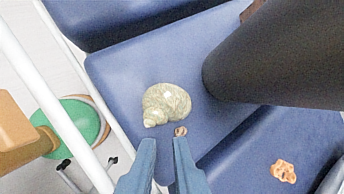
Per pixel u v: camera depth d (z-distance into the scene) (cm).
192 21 30.6
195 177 5.0
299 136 40.1
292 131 39.2
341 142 47.7
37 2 32.2
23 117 13.7
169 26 28.9
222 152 33.8
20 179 66.9
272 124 36.8
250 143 33.8
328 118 46.2
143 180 5.0
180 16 37.9
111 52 24.2
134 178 5.0
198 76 29.8
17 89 69.3
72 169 74.4
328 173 40.2
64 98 64.5
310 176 40.3
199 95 29.5
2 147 11.0
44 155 54.9
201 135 28.9
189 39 29.8
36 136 13.8
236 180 31.0
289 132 38.7
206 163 33.0
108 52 24.1
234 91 20.4
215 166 31.2
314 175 41.0
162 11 30.9
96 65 23.1
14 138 11.7
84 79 34.0
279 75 11.7
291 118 39.5
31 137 13.3
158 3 28.9
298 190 38.0
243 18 34.3
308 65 9.2
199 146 28.5
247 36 14.5
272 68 11.9
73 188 66.0
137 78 25.2
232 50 17.4
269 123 36.8
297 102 13.0
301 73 10.0
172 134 26.7
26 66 15.5
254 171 33.1
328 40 7.7
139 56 25.7
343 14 6.9
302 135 40.6
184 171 5.3
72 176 74.1
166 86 20.0
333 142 46.0
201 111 29.3
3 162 36.3
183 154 6.6
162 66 27.1
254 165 33.2
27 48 72.0
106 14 24.6
